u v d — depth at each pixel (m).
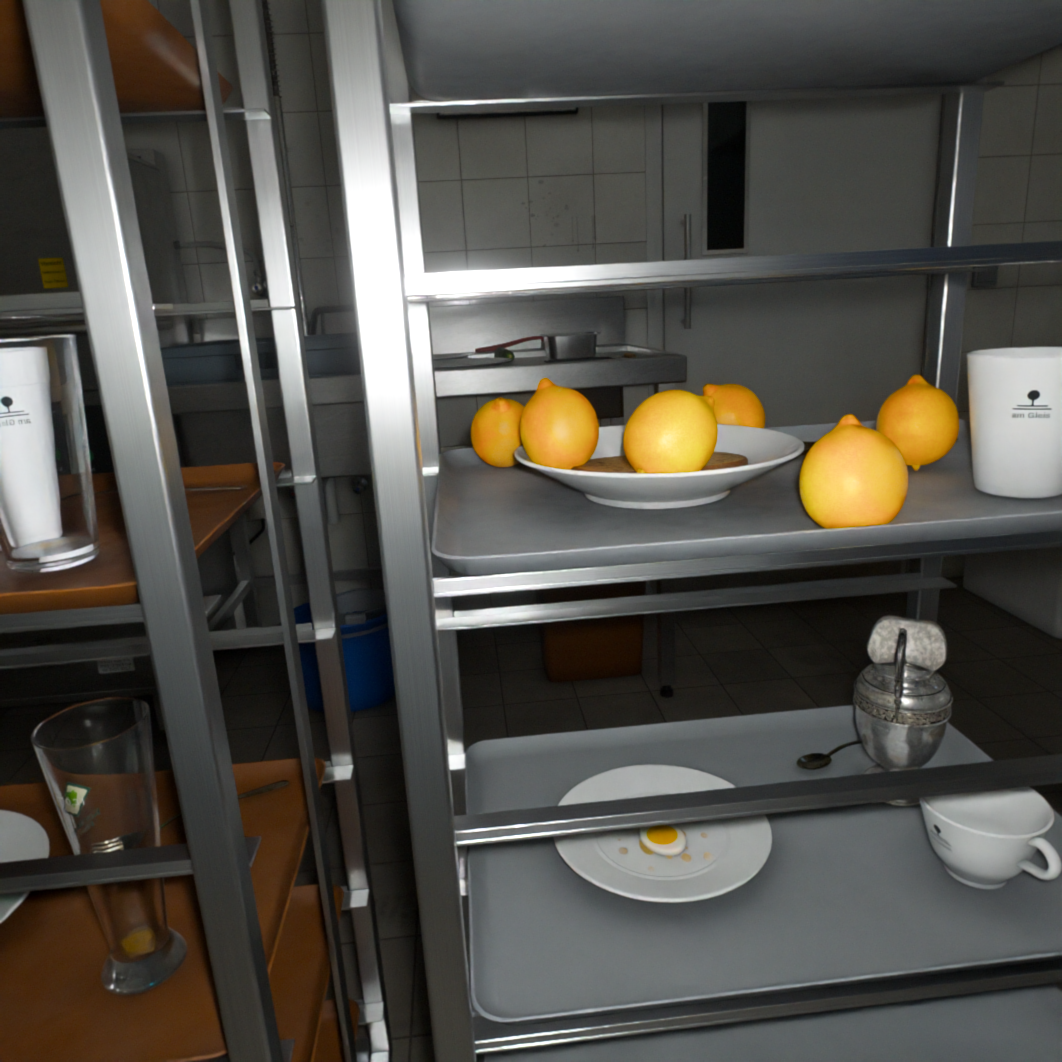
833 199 2.540
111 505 0.709
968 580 2.767
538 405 0.611
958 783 0.521
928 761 0.763
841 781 0.538
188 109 0.684
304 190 2.379
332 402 1.830
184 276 2.411
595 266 0.415
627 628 2.238
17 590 0.490
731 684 2.207
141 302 0.384
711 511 0.581
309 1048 0.729
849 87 0.731
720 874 0.671
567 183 2.441
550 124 2.393
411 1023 1.212
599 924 0.643
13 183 1.672
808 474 0.488
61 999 0.599
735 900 0.660
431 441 0.809
